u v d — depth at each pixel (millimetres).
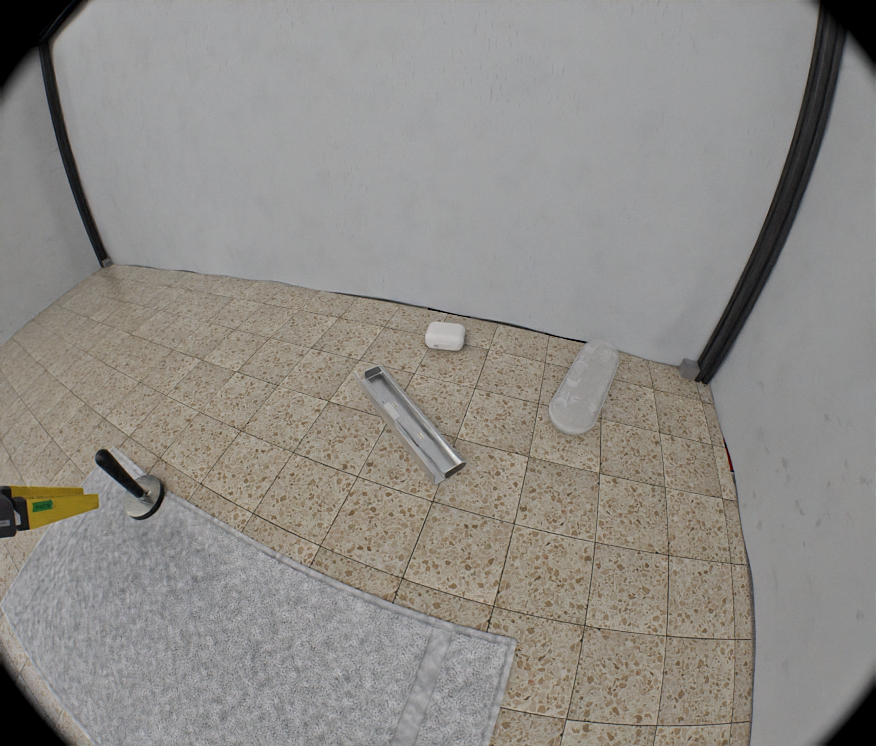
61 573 250
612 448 454
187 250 783
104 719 151
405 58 392
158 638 237
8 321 610
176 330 629
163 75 452
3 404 433
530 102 398
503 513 387
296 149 530
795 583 226
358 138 498
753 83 260
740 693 204
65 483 346
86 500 249
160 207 709
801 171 285
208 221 700
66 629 204
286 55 411
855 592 146
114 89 480
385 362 569
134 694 185
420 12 339
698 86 301
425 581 327
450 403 509
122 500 345
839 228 238
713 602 288
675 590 306
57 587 235
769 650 215
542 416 495
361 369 555
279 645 262
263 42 398
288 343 599
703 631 266
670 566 327
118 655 209
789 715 139
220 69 439
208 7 348
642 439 464
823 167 253
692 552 336
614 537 360
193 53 415
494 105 412
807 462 265
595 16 287
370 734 210
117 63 430
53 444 390
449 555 349
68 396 473
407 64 398
